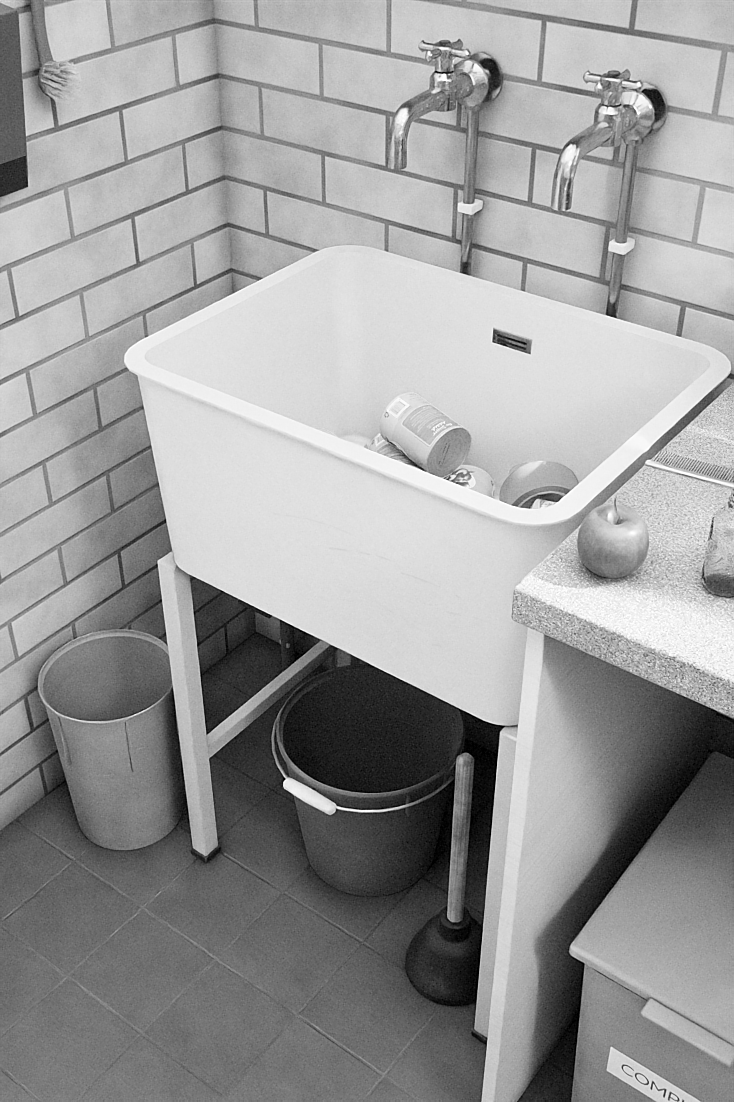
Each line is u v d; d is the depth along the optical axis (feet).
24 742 6.532
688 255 4.887
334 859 6.128
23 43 5.003
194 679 5.771
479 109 5.069
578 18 4.703
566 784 4.309
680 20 4.473
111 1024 5.704
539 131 5.029
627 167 4.779
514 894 4.305
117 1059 5.563
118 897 6.283
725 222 4.730
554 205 4.427
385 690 6.458
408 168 5.511
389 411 5.435
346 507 4.411
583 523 3.445
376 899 6.263
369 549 4.453
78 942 6.066
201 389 4.588
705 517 3.725
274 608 5.023
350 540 4.494
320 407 5.899
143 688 6.623
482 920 6.157
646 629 3.305
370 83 5.421
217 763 7.031
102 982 5.884
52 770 6.802
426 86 5.254
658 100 4.650
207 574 5.200
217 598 7.478
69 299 5.685
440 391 5.682
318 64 5.543
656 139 4.741
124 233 5.812
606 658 3.370
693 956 4.391
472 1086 5.449
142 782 6.246
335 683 6.398
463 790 5.184
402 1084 5.458
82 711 6.599
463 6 4.972
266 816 6.711
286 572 4.842
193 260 6.255
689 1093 4.472
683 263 4.917
